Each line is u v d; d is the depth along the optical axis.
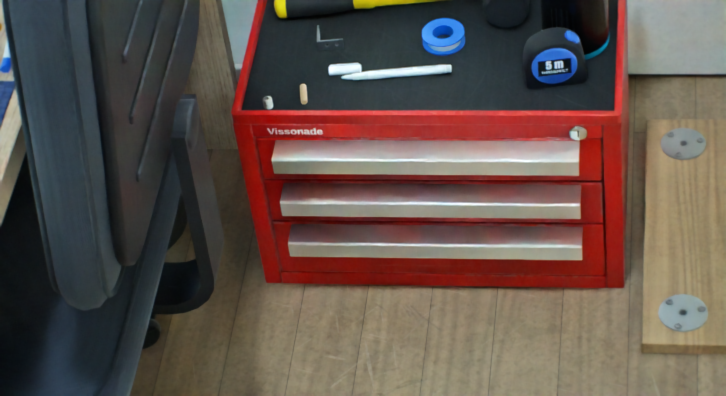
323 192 2.362
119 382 1.847
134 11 1.648
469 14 2.407
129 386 1.863
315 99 2.326
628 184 2.577
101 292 1.718
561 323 2.419
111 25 1.564
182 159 1.833
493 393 2.352
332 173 2.311
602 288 2.452
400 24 2.407
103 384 1.831
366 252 2.404
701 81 2.703
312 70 2.364
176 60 1.862
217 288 2.522
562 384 2.350
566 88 2.293
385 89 2.325
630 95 2.698
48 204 1.629
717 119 2.621
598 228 2.375
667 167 2.566
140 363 2.445
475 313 2.445
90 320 1.888
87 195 1.624
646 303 2.403
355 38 2.398
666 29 2.648
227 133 2.684
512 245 2.367
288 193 2.367
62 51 1.508
